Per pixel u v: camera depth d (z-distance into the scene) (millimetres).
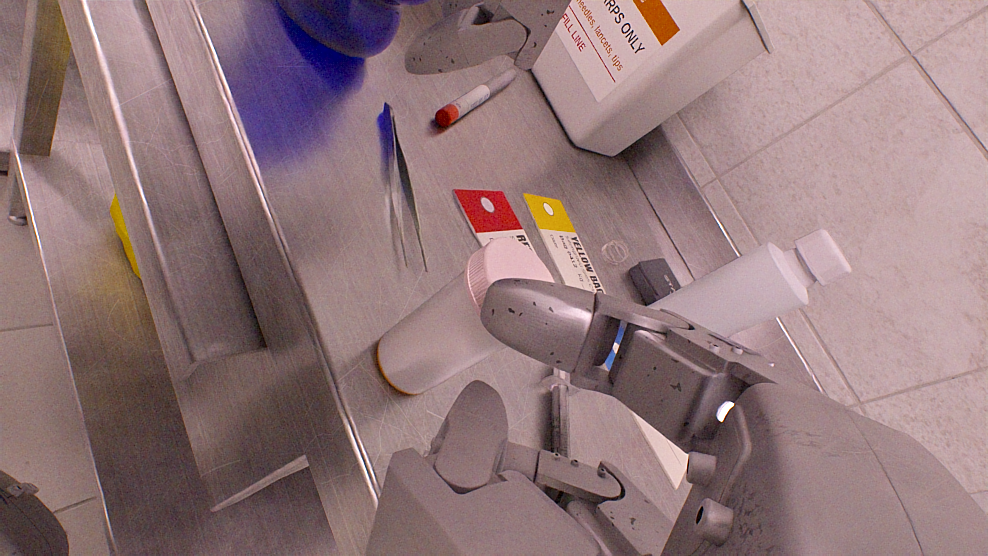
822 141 507
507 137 396
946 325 462
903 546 57
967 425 460
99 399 618
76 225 694
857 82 484
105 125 232
